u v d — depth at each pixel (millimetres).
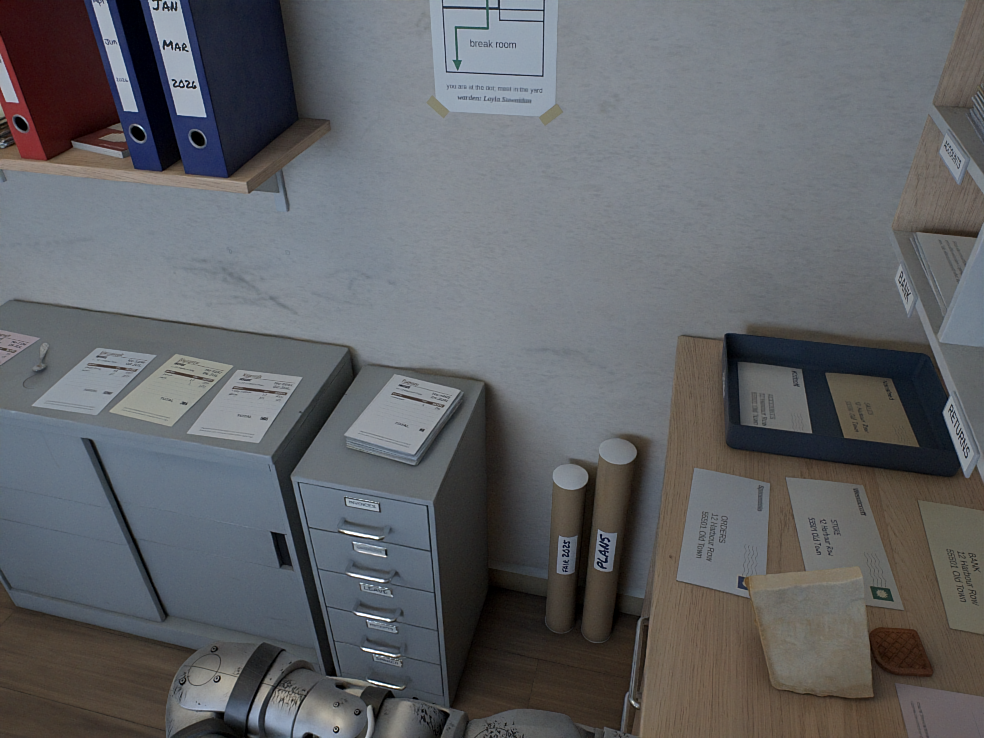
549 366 1573
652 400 1558
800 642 807
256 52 1197
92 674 1836
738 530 1036
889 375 1315
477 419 1598
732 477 1120
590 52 1196
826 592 777
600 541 1679
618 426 1620
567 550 1730
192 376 1575
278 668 603
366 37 1271
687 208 1303
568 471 1654
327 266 1567
